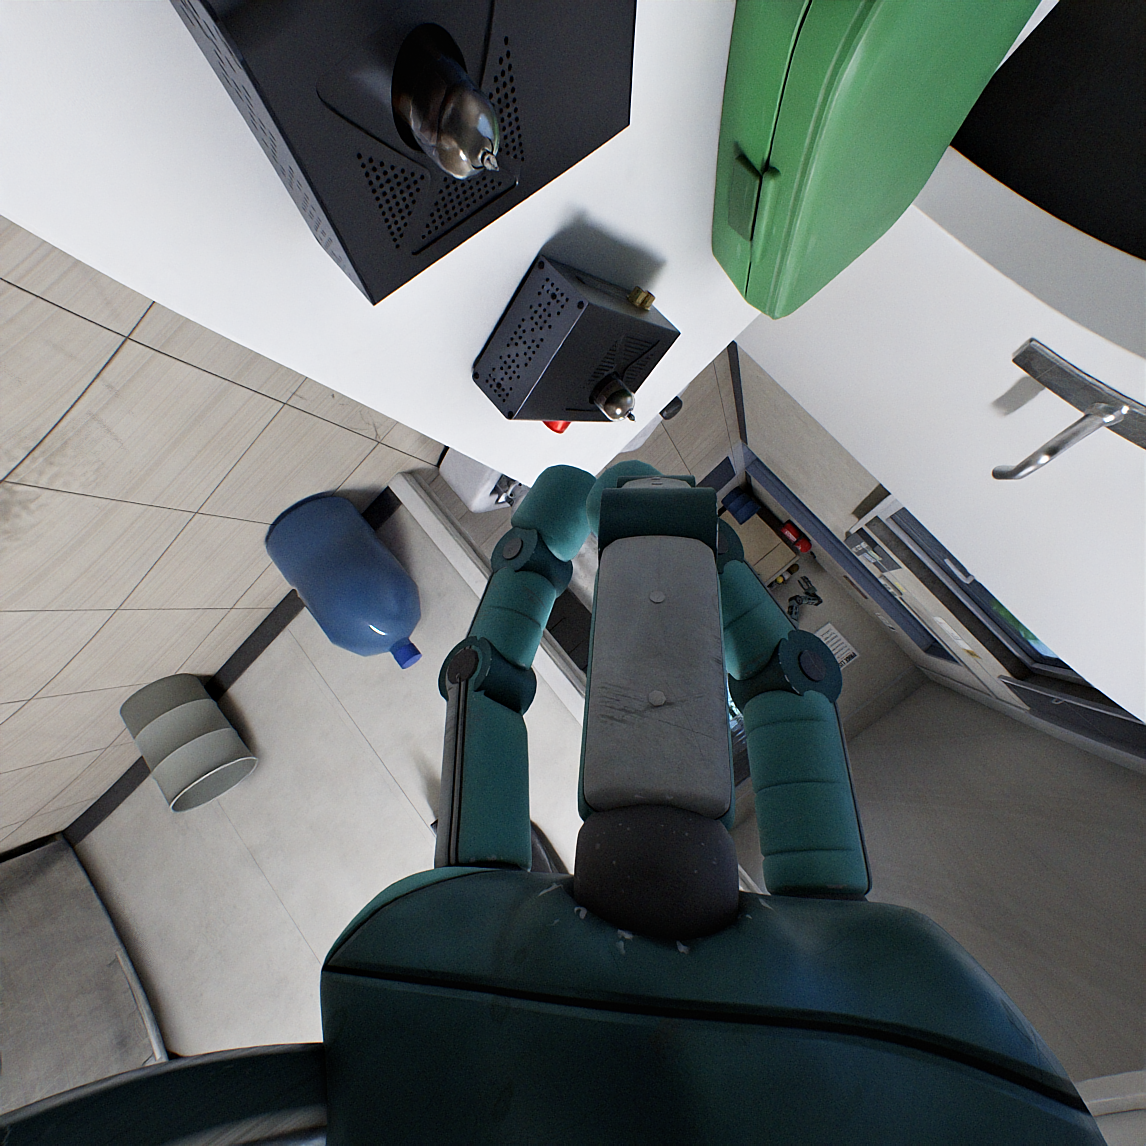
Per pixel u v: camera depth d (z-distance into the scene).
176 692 1.787
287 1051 0.075
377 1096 0.068
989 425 0.752
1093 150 0.831
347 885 1.830
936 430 0.898
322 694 1.861
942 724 4.543
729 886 0.066
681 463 3.728
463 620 1.719
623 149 0.304
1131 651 0.988
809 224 0.338
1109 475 0.650
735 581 0.140
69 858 2.101
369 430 1.542
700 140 0.338
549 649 1.650
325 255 0.242
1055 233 0.533
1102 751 2.818
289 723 1.897
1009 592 1.211
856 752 5.479
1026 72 0.832
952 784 3.619
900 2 0.255
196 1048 1.984
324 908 1.855
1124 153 0.818
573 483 0.165
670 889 0.063
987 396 0.703
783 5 0.268
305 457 1.464
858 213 0.368
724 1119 0.054
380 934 0.078
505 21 0.180
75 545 1.218
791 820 0.121
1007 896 2.526
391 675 1.788
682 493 0.097
